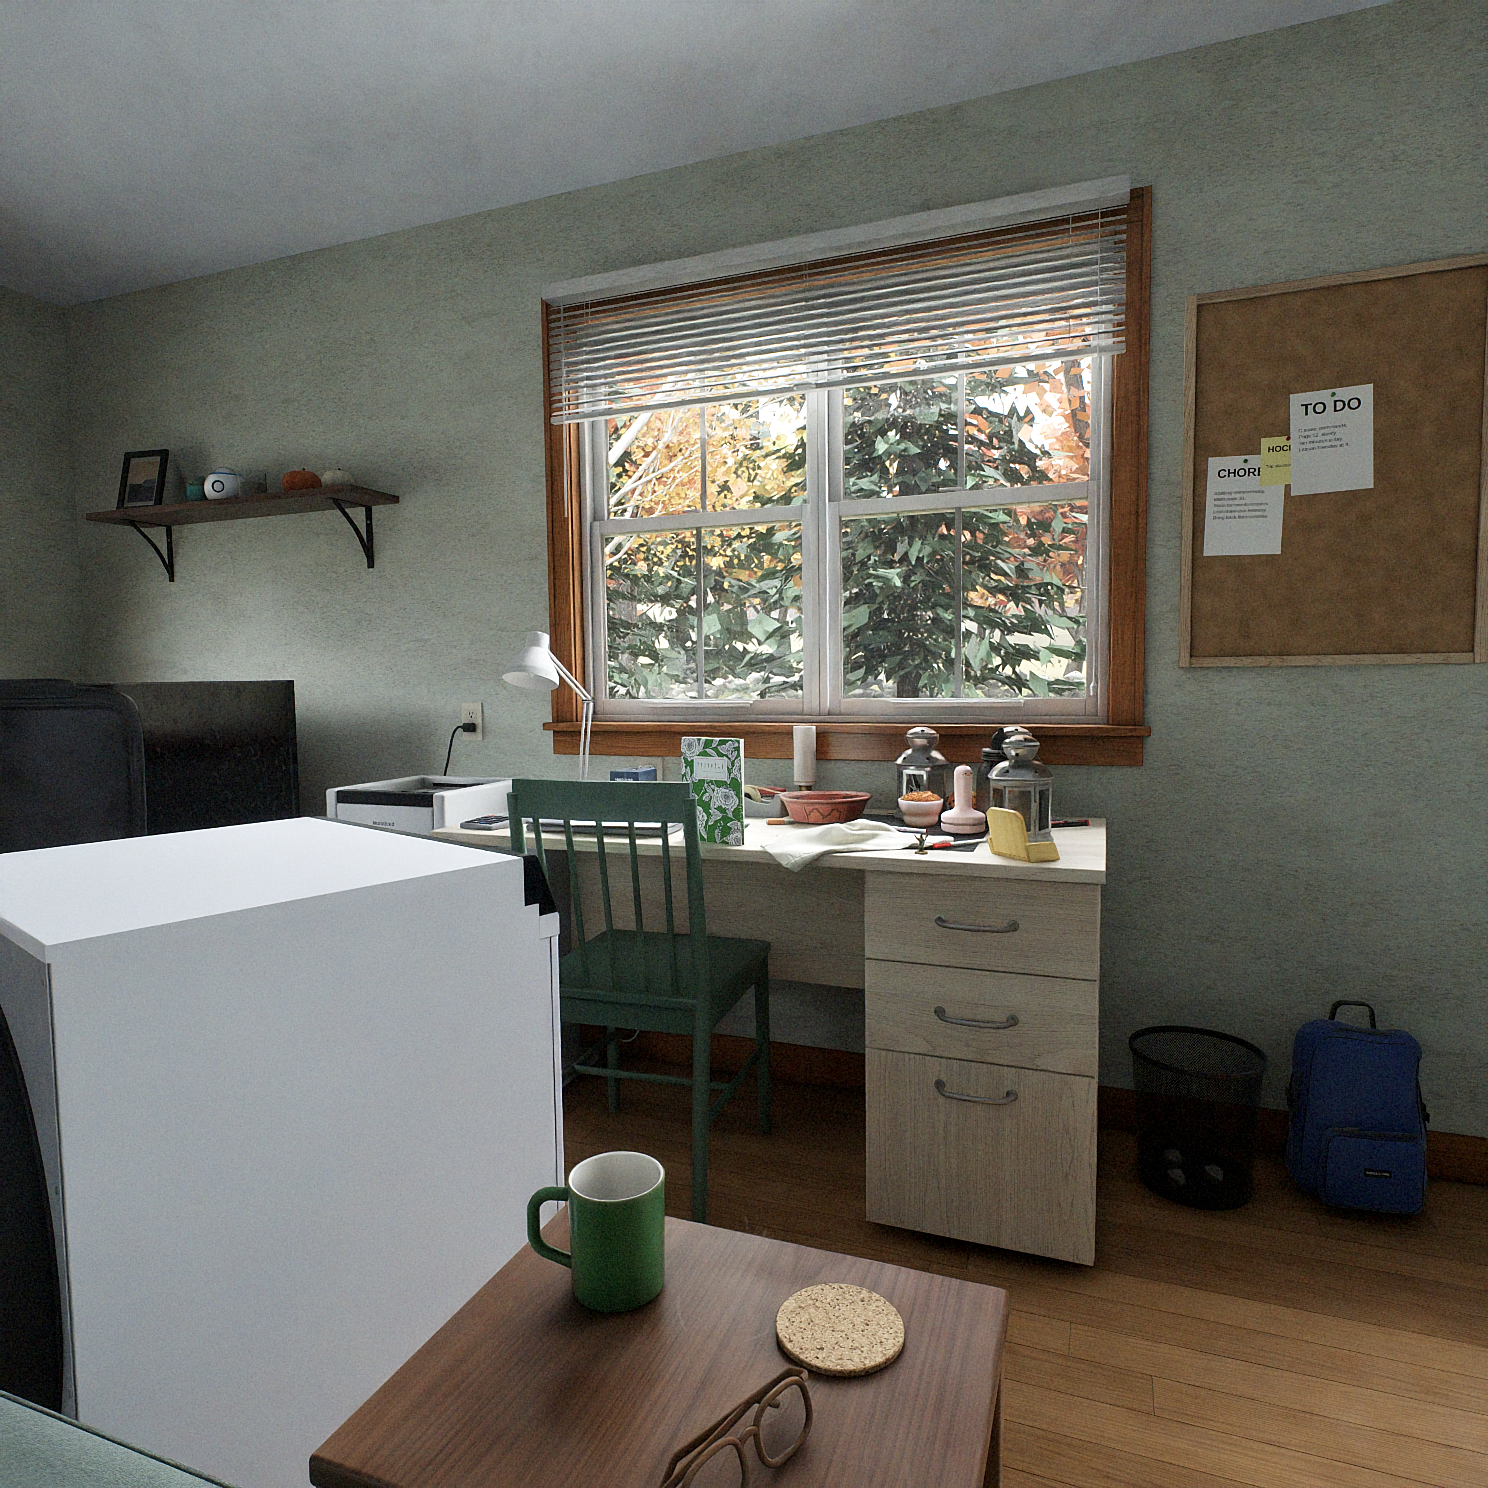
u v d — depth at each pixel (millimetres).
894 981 1755
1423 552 1920
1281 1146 2090
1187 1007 2152
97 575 3358
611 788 1777
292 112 2207
